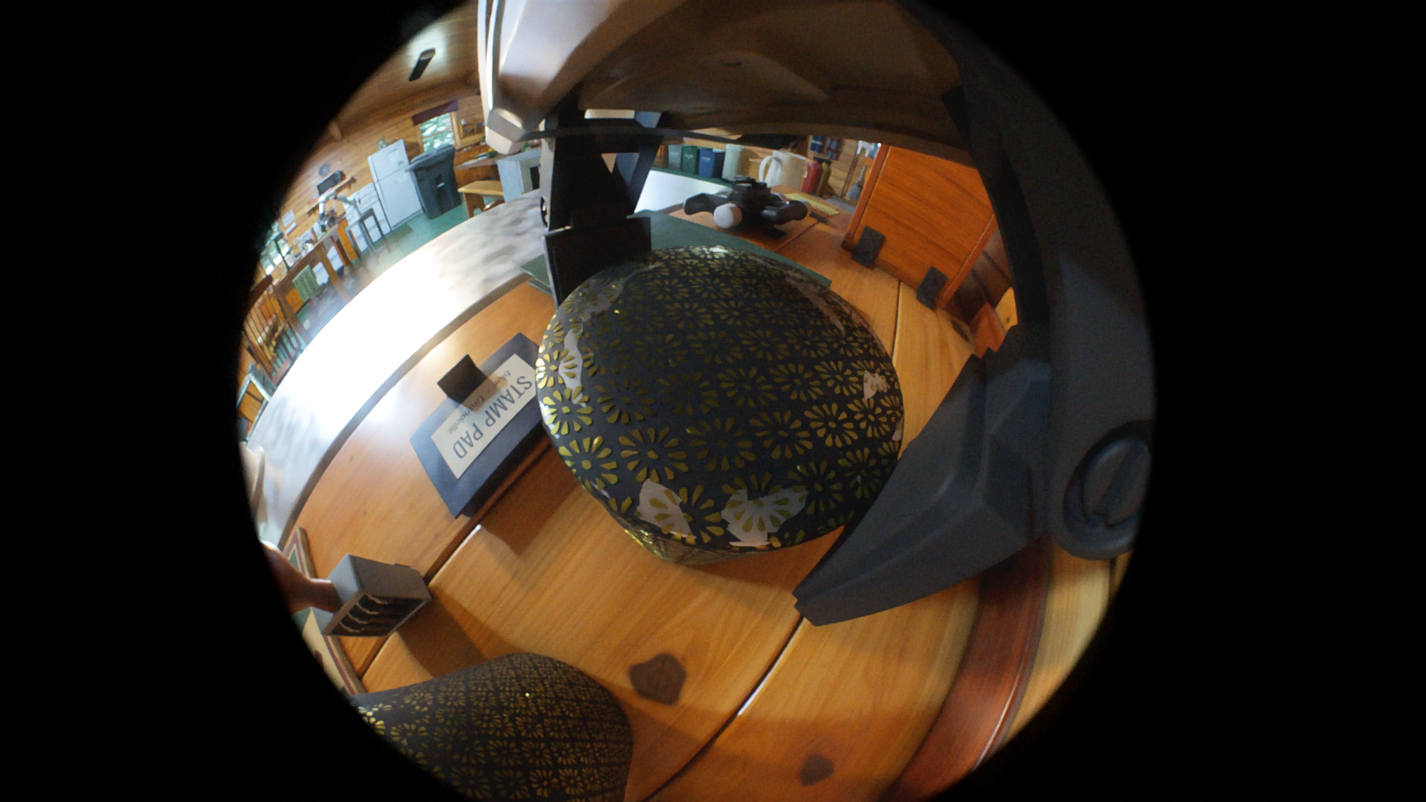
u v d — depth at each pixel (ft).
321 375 0.447
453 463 0.339
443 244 0.969
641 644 0.285
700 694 0.248
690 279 0.194
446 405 0.393
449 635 0.221
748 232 0.978
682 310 0.173
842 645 0.291
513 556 0.324
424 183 6.862
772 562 0.369
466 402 0.402
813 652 0.288
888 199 0.785
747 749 0.190
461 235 1.017
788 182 2.166
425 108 5.587
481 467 0.347
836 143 7.815
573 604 0.304
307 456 0.290
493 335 0.557
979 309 0.837
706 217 1.028
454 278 0.777
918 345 0.725
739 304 0.183
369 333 0.589
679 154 11.175
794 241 0.995
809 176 3.048
